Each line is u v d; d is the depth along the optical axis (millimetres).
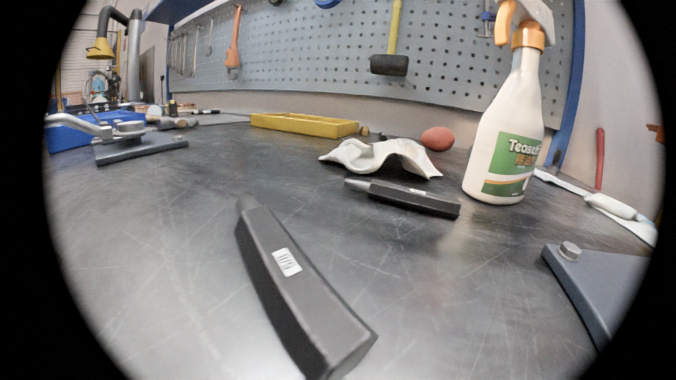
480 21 388
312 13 543
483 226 123
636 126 273
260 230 69
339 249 92
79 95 2155
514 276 75
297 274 52
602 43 274
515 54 139
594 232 108
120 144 168
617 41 241
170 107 522
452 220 129
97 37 581
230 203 116
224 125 443
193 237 79
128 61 822
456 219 129
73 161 108
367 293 68
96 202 74
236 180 151
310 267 55
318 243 94
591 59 311
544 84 402
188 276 58
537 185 241
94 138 158
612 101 307
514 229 120
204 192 123
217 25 706
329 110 673
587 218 135
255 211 80
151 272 52
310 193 148
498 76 413
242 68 708
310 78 609
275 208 120
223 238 85
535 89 130
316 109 691
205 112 713
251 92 788
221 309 50
